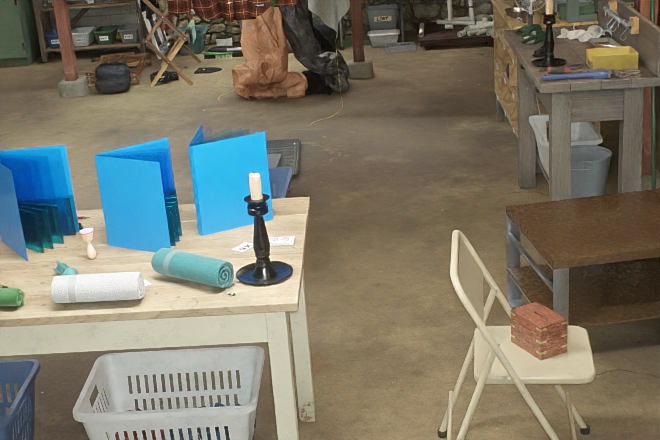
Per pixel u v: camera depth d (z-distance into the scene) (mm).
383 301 4771
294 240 3304
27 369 3876
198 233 3426
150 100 8511
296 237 3333
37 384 4289
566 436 3672
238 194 3416
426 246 5322
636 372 4037
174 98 8515
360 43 8652
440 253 5228
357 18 8582
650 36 4744
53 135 7750
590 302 4247
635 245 4033
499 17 7052
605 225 4237
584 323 4084
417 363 4224
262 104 8140
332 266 5175
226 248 3290
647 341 4254
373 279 4999
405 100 7946
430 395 3990
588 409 3821
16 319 2932
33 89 9171
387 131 7231
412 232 5508
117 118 8066
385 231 5548
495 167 6371
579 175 5059
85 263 3260
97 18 10403
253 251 3252
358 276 5044
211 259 3002
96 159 3281
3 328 2994
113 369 3875
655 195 4505
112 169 3265
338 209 5901
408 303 4734
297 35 7994
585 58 5082
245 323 2969
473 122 7282
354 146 6968
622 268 4523
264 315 2959
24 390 3670
